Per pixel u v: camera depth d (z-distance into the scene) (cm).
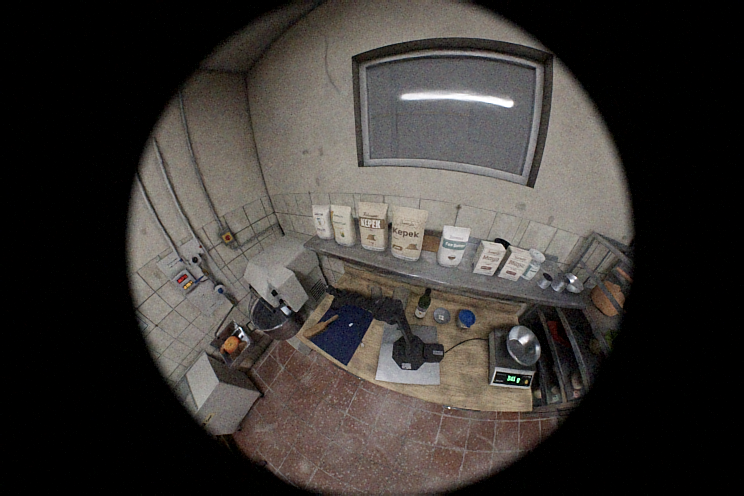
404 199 69.6
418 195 65.7
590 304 26.3
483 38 15.9
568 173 27.8
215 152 56.7
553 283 35.3
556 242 43.5
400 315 47.1
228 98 46.0
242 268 99.3
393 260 58.5
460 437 51.7
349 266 119.0
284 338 95.7
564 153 25.3
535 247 51.0
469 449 40.2
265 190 109.9
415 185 63.5
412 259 56.4
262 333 119.7
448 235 47.6
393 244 56.9
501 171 48.1
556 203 36.6
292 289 80.6
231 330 83.8
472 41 19.1
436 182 58.8
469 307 86.8
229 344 72.7
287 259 94.0
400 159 65.0
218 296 75.5
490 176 51.8
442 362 59.7
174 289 40.9
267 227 121.0
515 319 70.6
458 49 24.9
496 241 56.3
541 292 35.4
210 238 68.8
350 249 65.9
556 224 40.3
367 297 101.2
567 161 26.0
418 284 99.7
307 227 114.6
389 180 67.0
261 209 110.6
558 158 27.9
